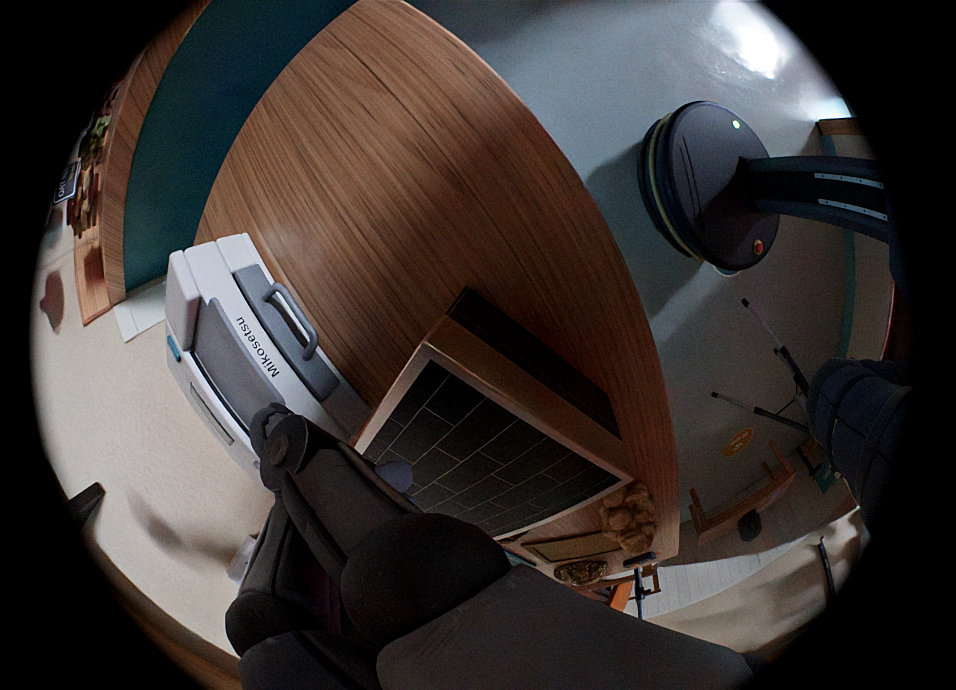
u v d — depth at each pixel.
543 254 0.142
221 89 0.082
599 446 0.108
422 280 0.162
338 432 0.176
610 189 0.694
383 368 0.200
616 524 0.180
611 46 0.405
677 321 0.835
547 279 0.148
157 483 0.120
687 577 1.014
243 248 0.154
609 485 0.110
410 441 0.116
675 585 1.028
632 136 0.584
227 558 0.155
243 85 0.102
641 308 0.143
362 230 0.153
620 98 0.522
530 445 0.104
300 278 0.177
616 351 0.159
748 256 0.448
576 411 0.120
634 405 0.175
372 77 0.101
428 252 0.153
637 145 0.595
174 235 0.192
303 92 0.105
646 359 0.157
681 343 0.868
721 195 0.407
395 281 0.165
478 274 0.154
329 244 0.160
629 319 0.148
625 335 0.153
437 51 0.089
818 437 0.070
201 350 0.141
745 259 0.456
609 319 0.151
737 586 0.562
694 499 1.182
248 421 0.165
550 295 0.152
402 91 0.106
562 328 0.159
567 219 0.130
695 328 0.826
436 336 0.096
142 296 0.173
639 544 0.153
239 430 0.163
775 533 0.629
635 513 0.179
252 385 0.137
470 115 0.111
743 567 0.664
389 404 0.106
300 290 0.182
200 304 0.117
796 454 0.928
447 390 0.098
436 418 0.106
